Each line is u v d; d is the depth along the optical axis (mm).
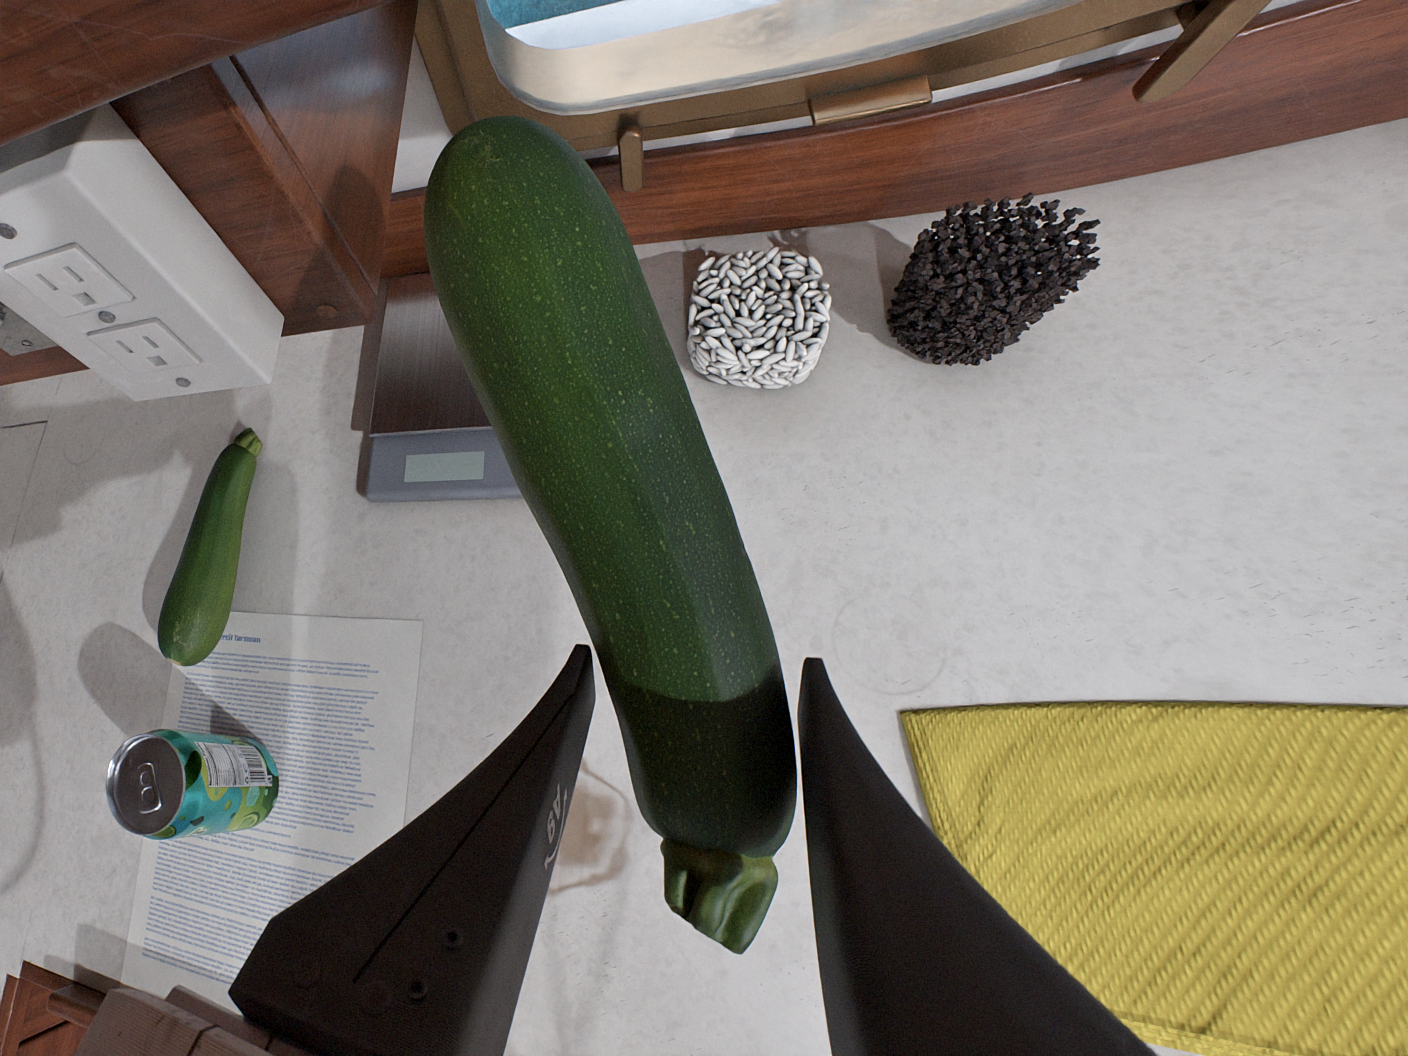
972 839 306
